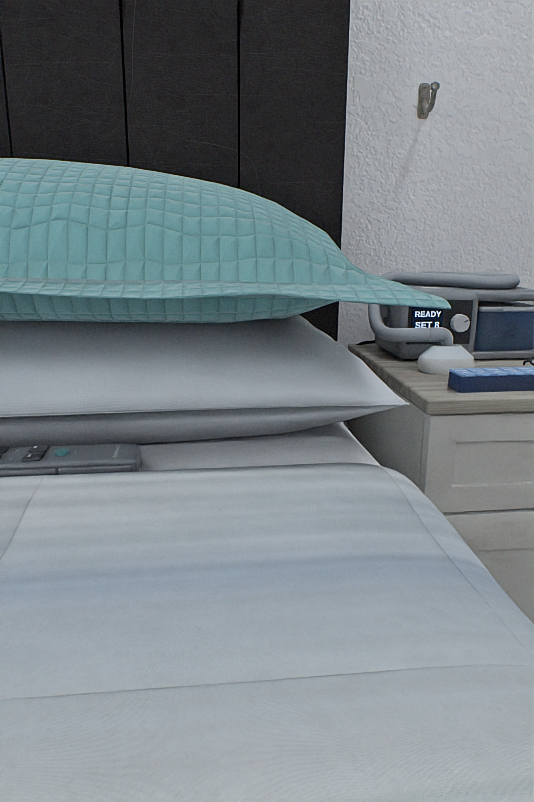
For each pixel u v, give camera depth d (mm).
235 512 447
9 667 290
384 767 237
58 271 513
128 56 977
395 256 1195
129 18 963
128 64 980
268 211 583
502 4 1099
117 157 1012
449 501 860
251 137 1029
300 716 262
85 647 304
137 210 538
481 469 861
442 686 280
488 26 1106
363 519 443
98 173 582
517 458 863
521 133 1163
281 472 516
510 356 1054
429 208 1179
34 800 222
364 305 1213
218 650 303
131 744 247
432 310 1013
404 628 321
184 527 427
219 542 408
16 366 568
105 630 317
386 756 242
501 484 864
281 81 1010
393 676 286
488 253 1216
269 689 278
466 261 1215
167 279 521
